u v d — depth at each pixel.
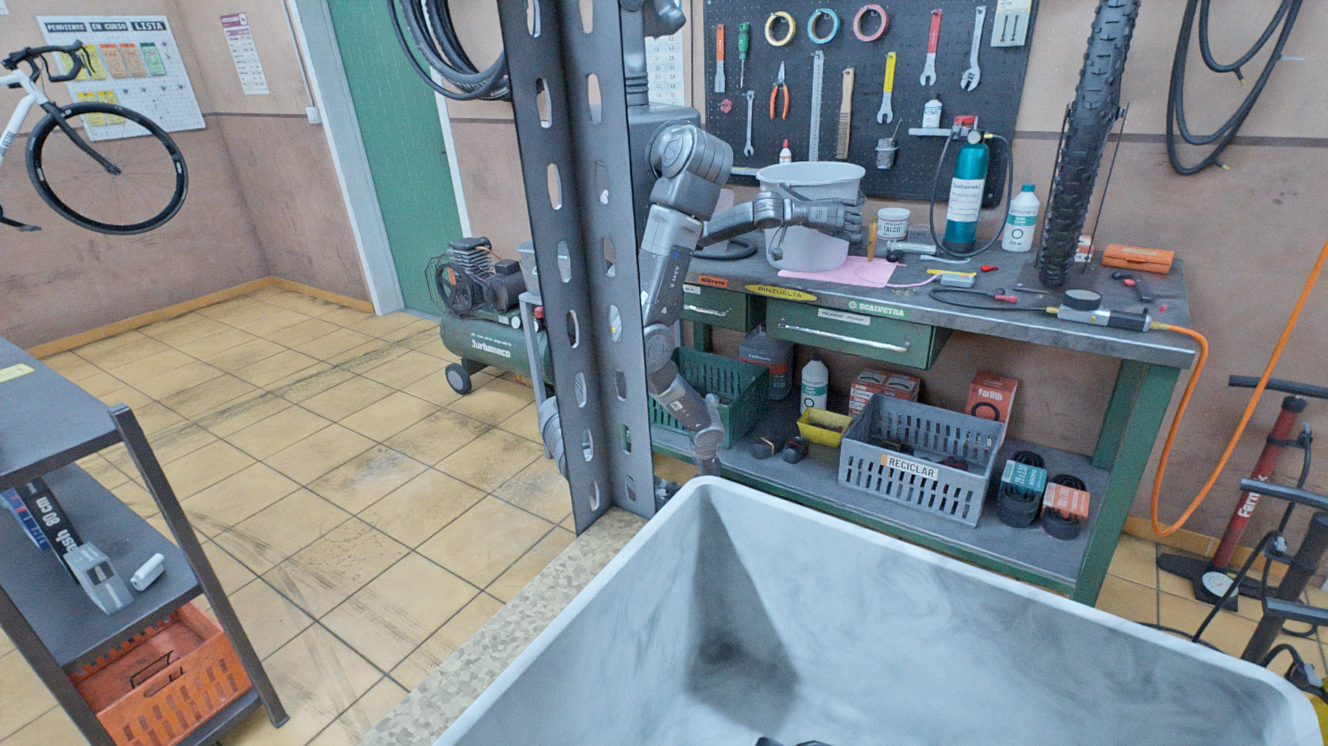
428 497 2.369
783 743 0.263
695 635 0.291
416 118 3.335
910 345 1.511
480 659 0.311
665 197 1.053
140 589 1.359
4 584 1.401
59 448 1.136
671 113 1.118
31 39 3.419
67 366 3.599
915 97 1.838
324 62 3.412
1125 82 1.581
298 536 2.212
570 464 0.365
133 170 3.898
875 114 1.917
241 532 2.247
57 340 3.770
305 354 3.582
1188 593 1.802
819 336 1.638
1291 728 0.174
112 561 1.449
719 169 1.053
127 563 1.441
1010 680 0.229
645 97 1.200
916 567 0.237
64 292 3.754
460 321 2.929
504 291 2.709
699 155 1.029
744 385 2.322
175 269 4.191
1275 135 1.473
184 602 1.360
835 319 1.593
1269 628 1.325
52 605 1.339
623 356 0.351
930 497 1.807
